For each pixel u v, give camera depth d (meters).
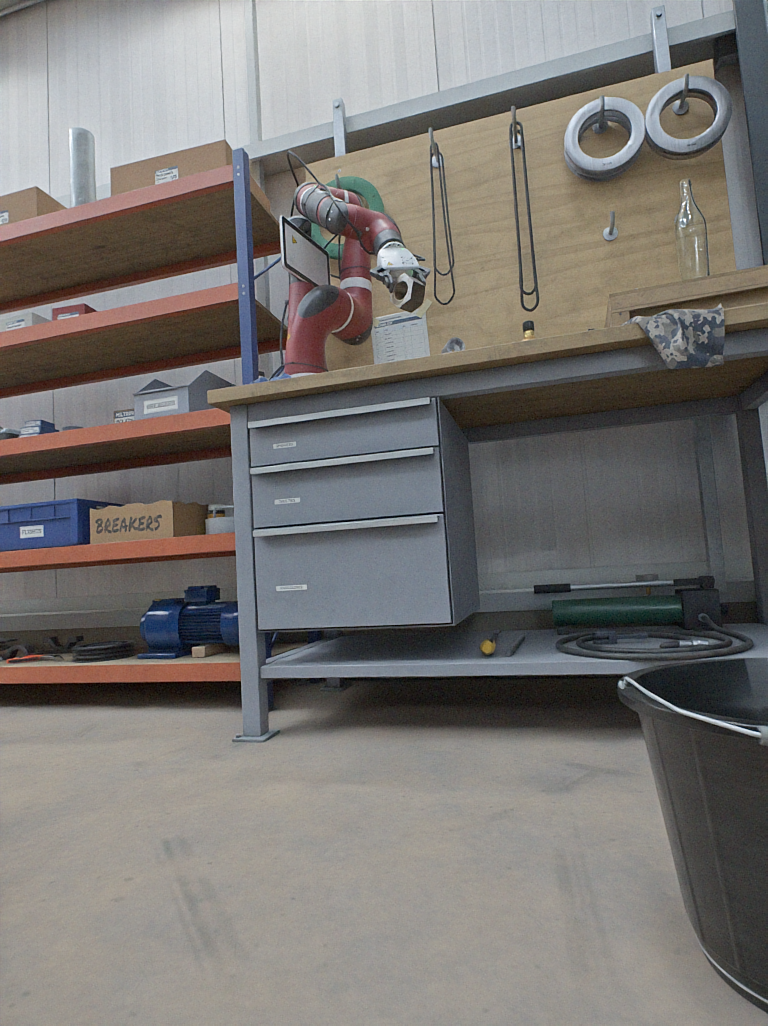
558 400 1.685
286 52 2.622
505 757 1.216
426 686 1.979
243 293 1.847
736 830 0.502
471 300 2.060
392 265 1.503
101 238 2.218
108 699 2.097
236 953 0.636
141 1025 0.541
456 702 1.724
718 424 2.062
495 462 2.263
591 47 2.261
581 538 2.161
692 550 2.060
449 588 1.436
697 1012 0.516
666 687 0.712
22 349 2.227
